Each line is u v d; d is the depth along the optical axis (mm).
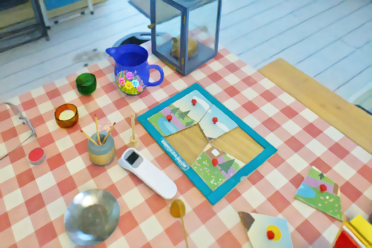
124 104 936
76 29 2556
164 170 771
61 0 2537
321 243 640
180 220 680
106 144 765
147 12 2709
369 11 2668
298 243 641
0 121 897
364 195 713
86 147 825
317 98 1337
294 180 744
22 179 760
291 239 647
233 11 2718
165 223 676
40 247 645
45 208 706
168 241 649
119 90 981
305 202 699
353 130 1209
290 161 782
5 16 2473
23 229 673
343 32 2448
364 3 2768
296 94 1357
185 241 616
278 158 789
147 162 747
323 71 2118
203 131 844
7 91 2040
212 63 1068
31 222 683
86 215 690
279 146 815
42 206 710
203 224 673
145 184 744
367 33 2432
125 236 658
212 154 790
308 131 849
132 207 704
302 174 755
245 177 743
